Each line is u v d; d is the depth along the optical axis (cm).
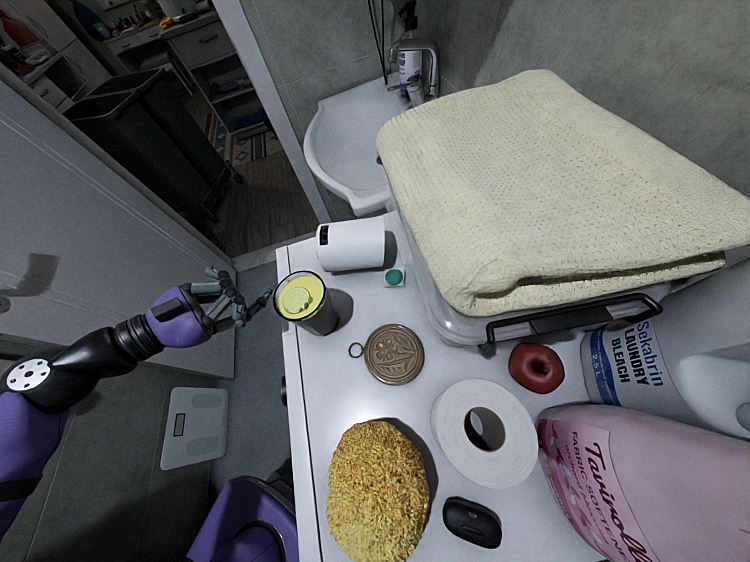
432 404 37.8
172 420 102.2
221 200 219.6
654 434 19.0
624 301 23.7
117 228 95.5
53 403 26.6
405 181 32.5
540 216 24.5
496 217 24.0
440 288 26.3
